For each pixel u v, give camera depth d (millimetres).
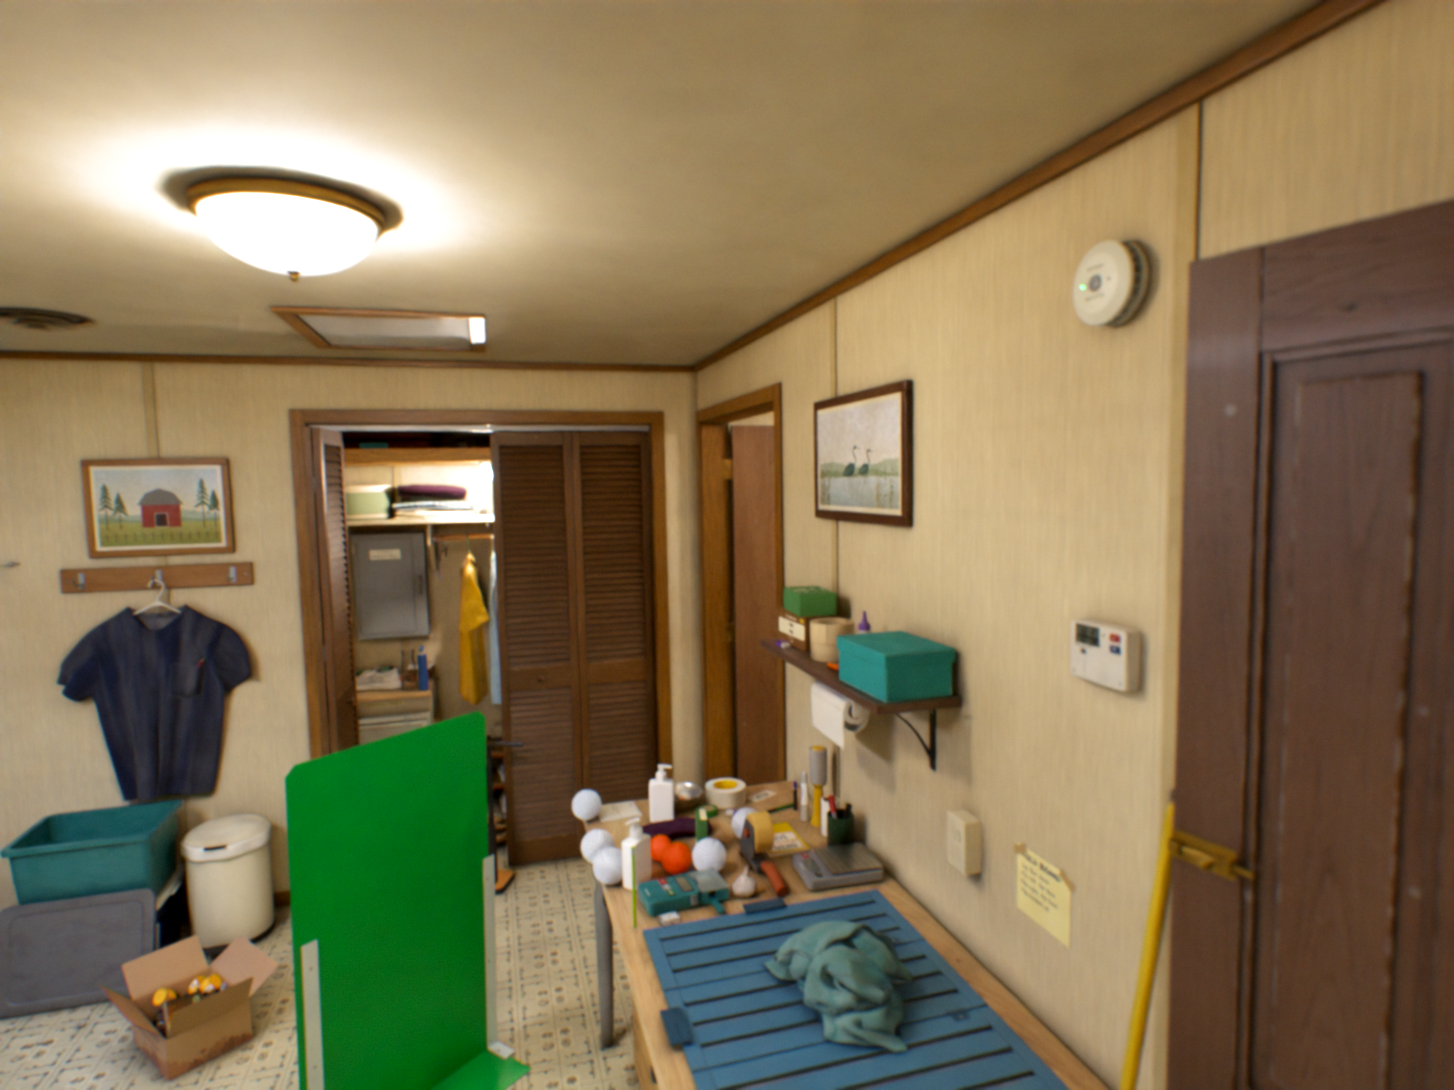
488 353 3329
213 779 3346
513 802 3762
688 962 1707
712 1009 1554
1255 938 970
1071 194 1362
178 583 3270
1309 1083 920
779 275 2141
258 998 2849
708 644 3847
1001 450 1576
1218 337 957
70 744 3220
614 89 1110
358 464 4337
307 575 3404
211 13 916
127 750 3247
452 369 3515
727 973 1666
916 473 1892
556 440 3695
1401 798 834
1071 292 1372
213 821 3249
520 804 3781
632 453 3810
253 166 1353
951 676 1747
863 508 2129
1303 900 915
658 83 1096
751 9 927
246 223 1424
